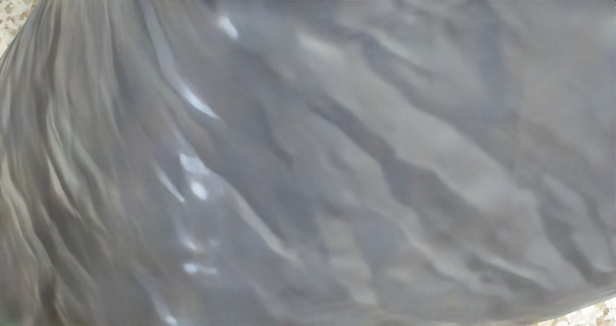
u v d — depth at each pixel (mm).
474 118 460
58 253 516
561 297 513
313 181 466
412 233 482
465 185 474
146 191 480
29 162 517
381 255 485
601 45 449
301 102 449
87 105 485
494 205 481
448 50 443
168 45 449
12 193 529
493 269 496
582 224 491
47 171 509
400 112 455
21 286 533
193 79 450
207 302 495
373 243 482
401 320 504
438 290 498
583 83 457
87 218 501
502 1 434
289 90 447
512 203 481
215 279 489
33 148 514
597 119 466
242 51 439
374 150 462
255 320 497
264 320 497
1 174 534
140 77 460
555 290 509
